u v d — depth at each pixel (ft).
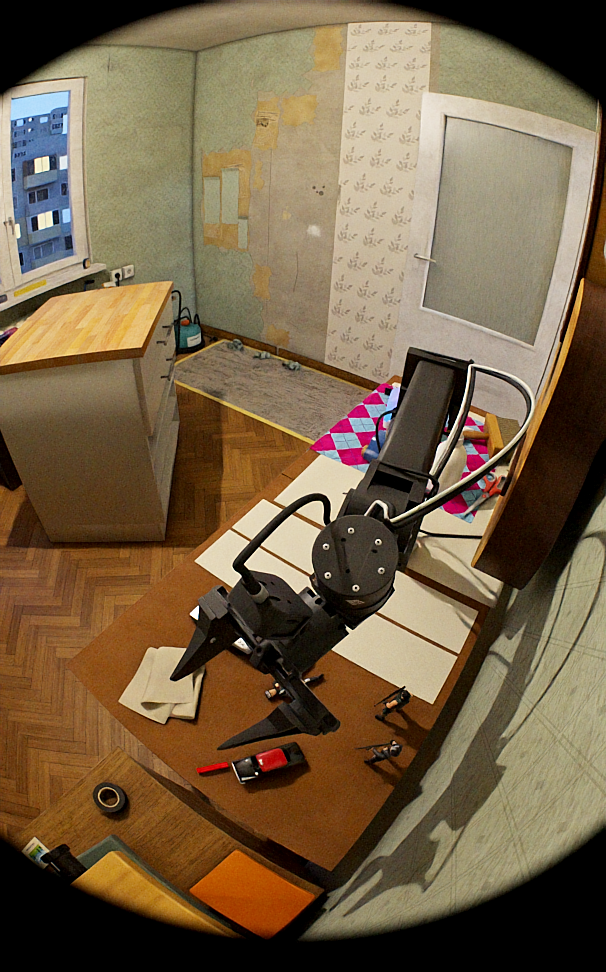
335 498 3.198
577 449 1.473
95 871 0.427
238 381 9.641
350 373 9.685
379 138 6.139
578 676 0.859
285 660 1.027
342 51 5.129
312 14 4.229
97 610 5.078
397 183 6.561
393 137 5.986
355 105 5.890
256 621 0.888
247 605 0.914
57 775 3.241
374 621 2.413
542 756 0.750
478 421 4.104
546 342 6.248
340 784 1.657
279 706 0.949
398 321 7.728
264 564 2.709
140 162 7.498
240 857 1.272
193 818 1.548
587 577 1.225
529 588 2.164
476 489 3.325
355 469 3.456
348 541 0.996
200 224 9.701
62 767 3.339
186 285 10.772
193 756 1.734
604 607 0.937
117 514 5.638
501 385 7.209
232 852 1.293
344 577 0.953
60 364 4.081
